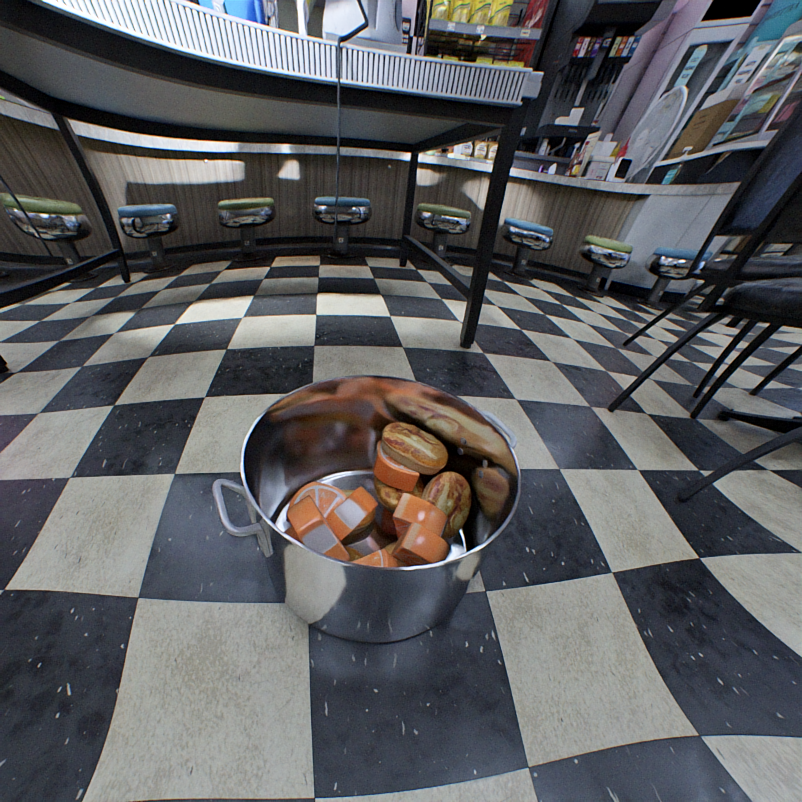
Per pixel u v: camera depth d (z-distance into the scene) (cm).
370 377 64.4
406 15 274.7
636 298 268.7
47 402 96.2
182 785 37.8
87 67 91.5
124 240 224.6
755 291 71.5
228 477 77.3
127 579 58.4
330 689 49.6
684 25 287.4
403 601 44.4
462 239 252.9
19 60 103.8
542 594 61.8
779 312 68.5
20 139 187.3
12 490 69.9
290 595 52.9
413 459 62.1
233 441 85.3
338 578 41.5
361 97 70.3
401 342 127.3
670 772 41.1
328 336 127.4
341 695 49.0
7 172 195.9
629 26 261.2
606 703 47.2
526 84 71.0
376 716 47.1
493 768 41.5
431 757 42.9
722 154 206.7
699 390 126.9
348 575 40.3
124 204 208.4
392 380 64.7
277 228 238.3
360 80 66.2
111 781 37.3
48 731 40.2
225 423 89.9
